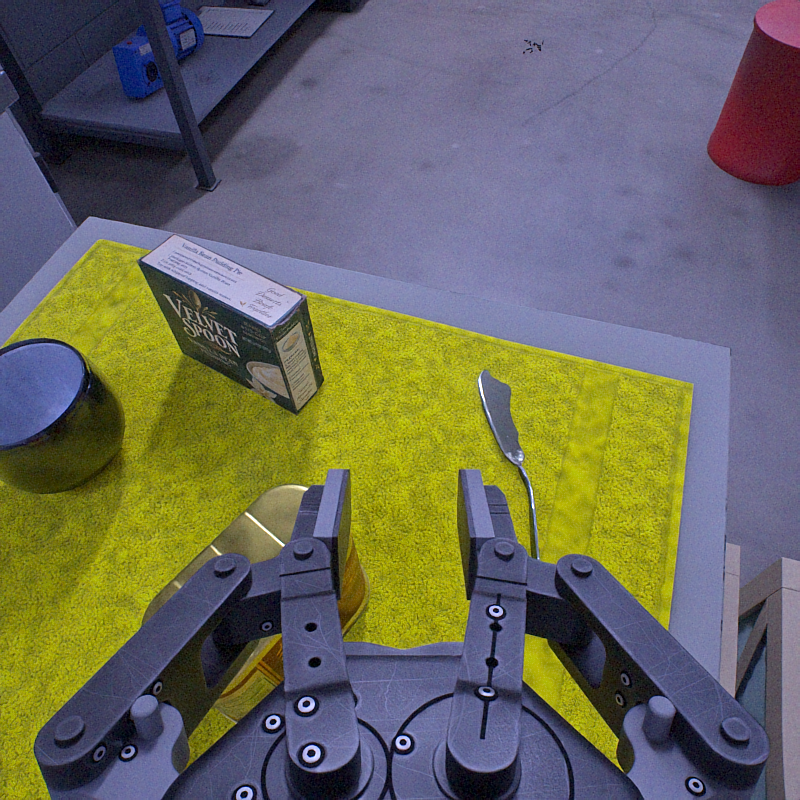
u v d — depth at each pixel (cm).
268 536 27.5
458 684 11.1
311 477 38.5
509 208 177.8
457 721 10.3
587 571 14.6
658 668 12.2
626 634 13.0
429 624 33.2
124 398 42.6
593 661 14.7
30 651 32.8
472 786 9.6
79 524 37.1
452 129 201.9
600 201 178.3
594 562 15.1
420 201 180.9
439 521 36.6
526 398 41.6
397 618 33.4
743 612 60.2
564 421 40.4
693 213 174.0
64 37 196.0
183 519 37.1
